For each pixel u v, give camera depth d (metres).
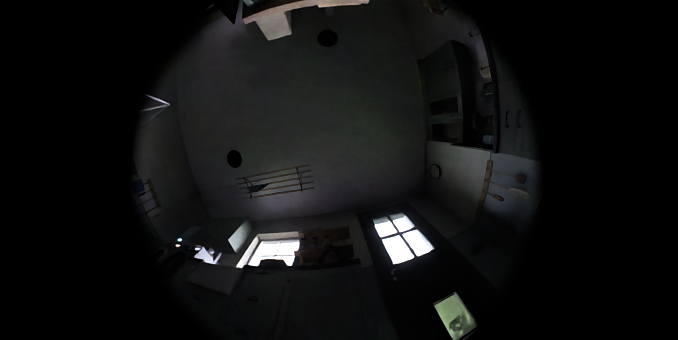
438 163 2.113
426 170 2.522
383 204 2.656
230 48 1.569
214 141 2.105
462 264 0.965
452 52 0.910
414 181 2.651
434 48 1.348
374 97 2.116
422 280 1.005
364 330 0.417
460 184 1.633
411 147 2.425
